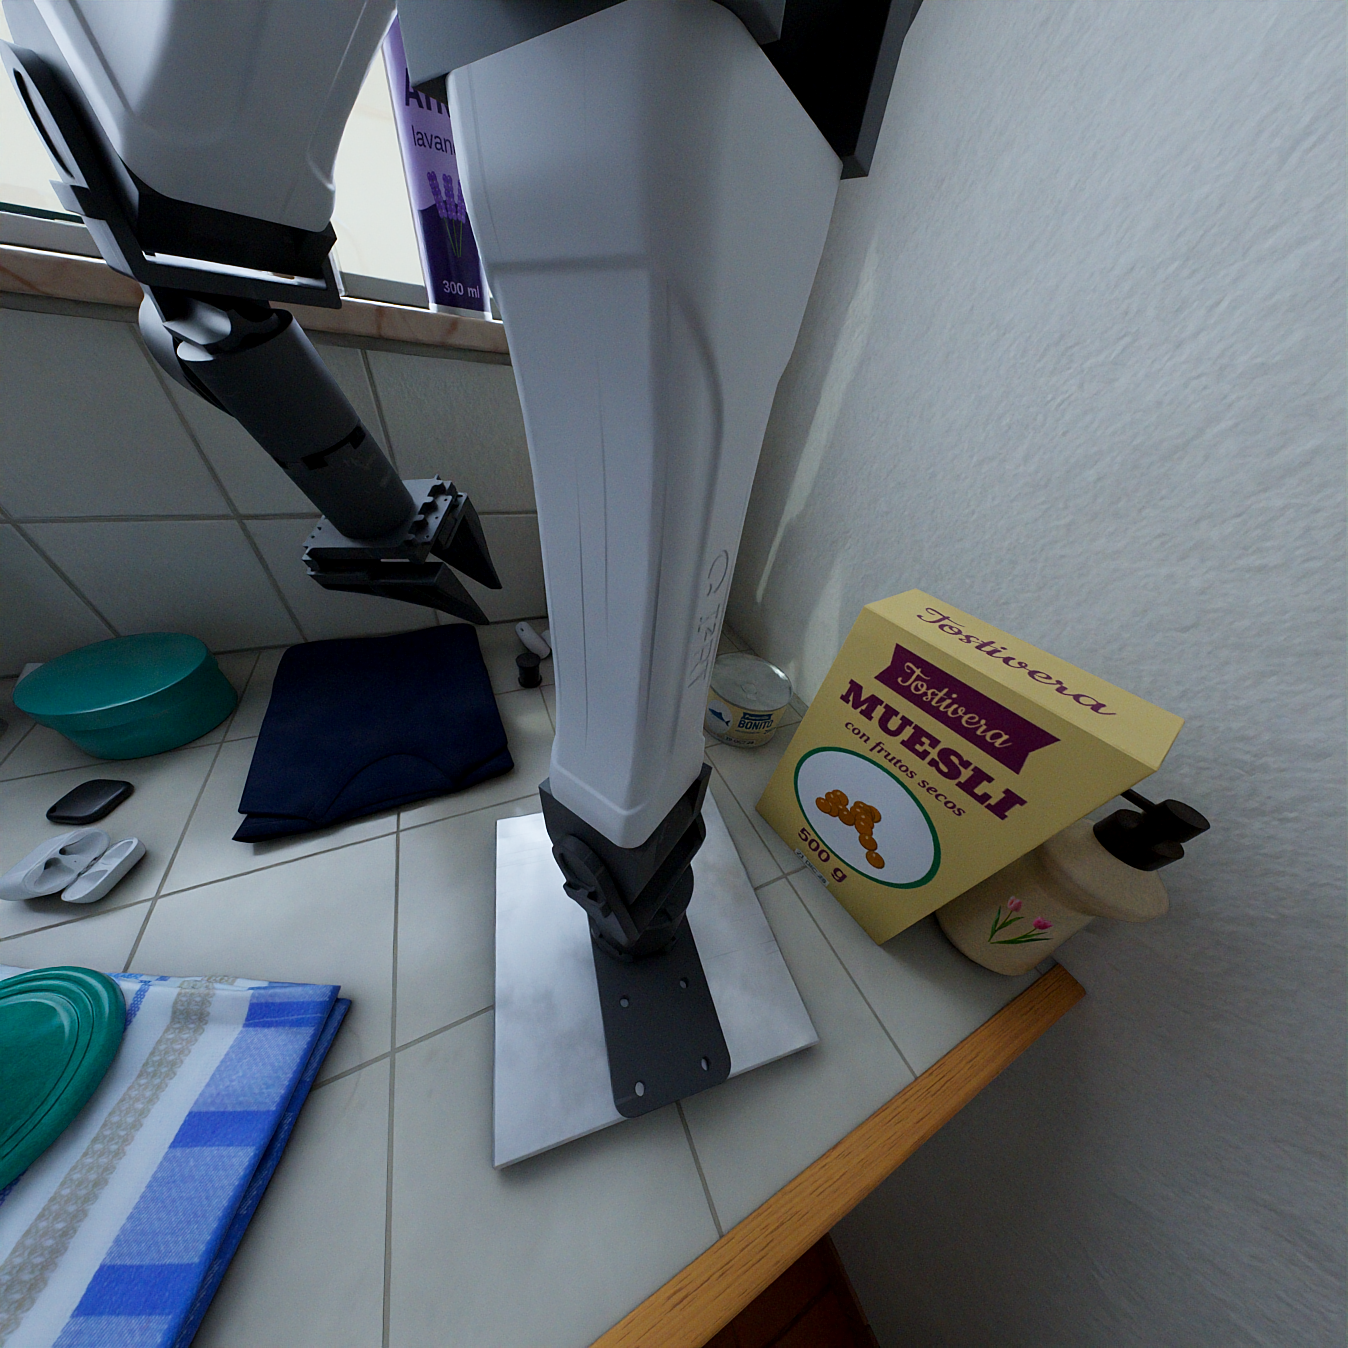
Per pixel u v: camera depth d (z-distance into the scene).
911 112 0.304
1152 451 0.230
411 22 0.063
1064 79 0.234
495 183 0.068
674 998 0.250
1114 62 0.218
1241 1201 0.252
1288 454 0.193
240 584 0.426
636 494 0.091
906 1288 0.554
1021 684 0.195
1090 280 0.239
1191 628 0.229
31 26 0.130
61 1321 0.158
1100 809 0.279
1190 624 0.229
